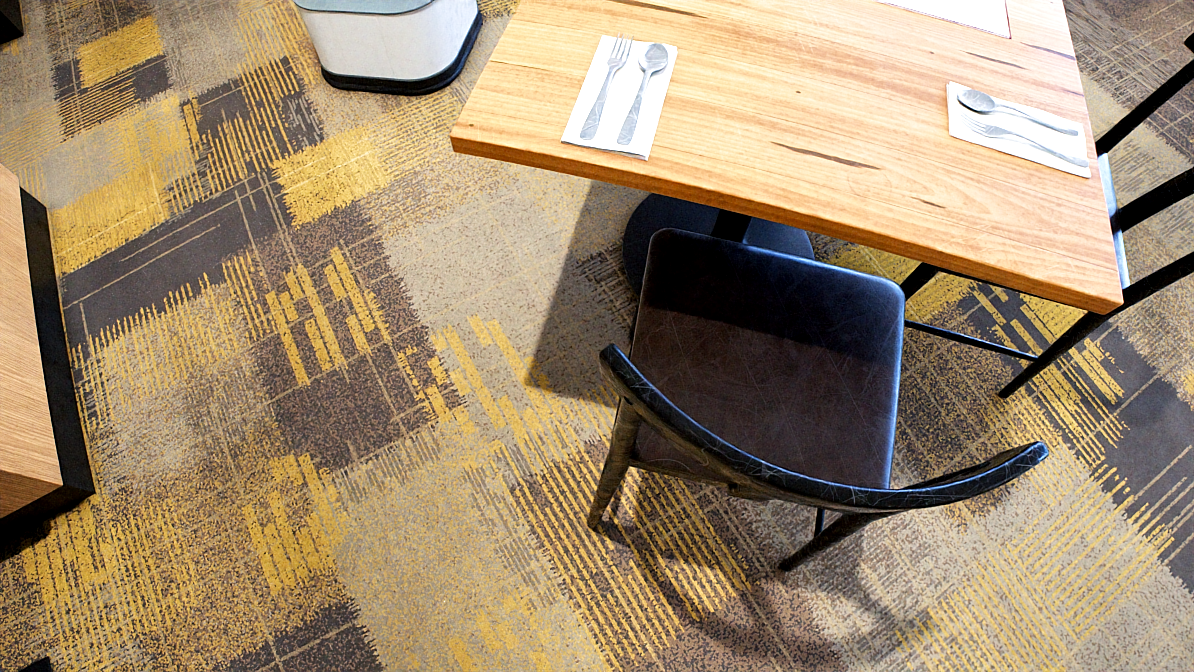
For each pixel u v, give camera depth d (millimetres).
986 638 1122
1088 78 1807
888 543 1209
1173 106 1760
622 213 1544
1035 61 770
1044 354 1149
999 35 789
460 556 1210
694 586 1184
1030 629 1126
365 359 1384
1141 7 1979
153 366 1379
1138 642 1107
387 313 1432
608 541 1222
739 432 834
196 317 1432
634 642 1142
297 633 1142
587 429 1317
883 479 808
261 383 1361
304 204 1567
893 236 640
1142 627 1119
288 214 1555
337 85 1726
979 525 1218
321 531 1227
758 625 1150
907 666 1107
